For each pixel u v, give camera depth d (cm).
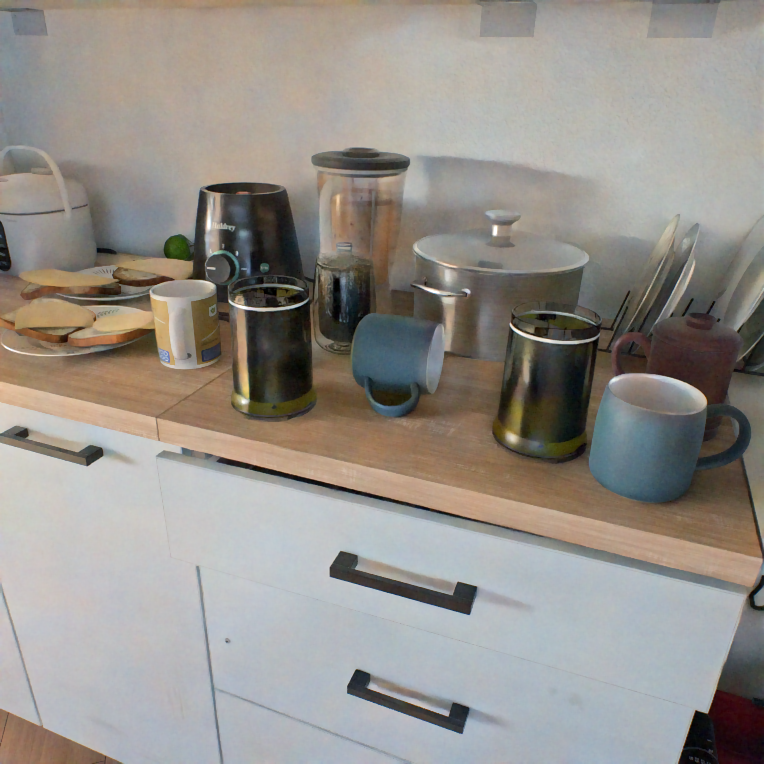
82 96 125.9
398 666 78.0
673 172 94.4
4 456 90.4
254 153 117.4
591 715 70.0
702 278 98.5
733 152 90.7
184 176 124.6
